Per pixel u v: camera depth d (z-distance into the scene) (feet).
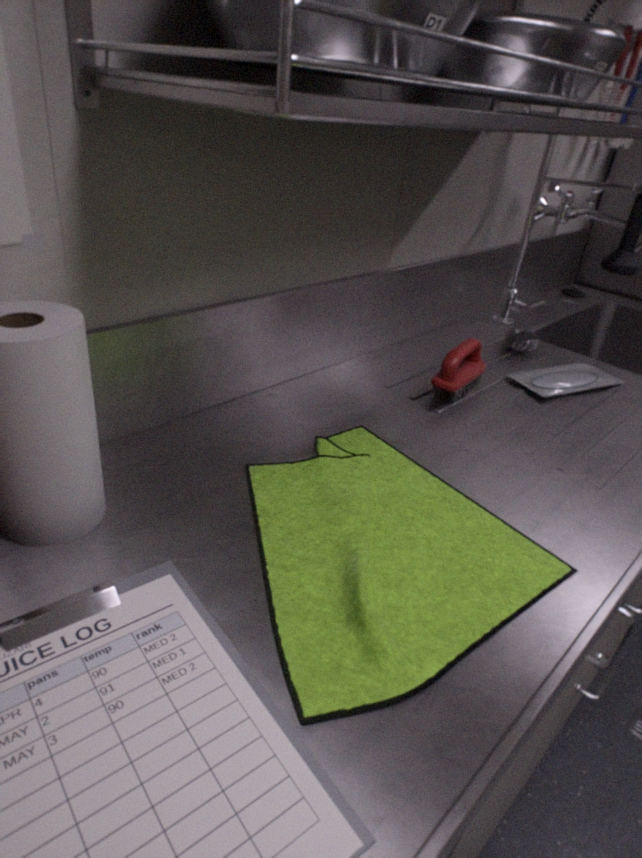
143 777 1.353
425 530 2.240
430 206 3.646
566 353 4.083
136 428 2.645
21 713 1.457
